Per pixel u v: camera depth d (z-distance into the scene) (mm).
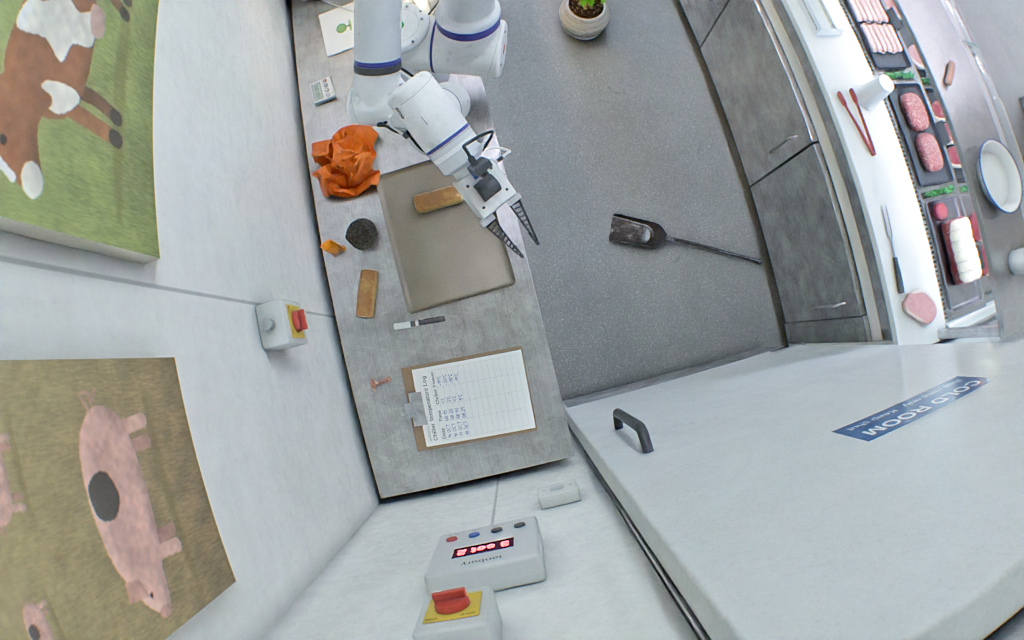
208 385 786
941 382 844
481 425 1487
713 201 2424
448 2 1100
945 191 1445
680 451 1034
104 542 418
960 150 1134
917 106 1431
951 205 1470
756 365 1859
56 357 448
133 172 614
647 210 2422
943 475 494
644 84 2446
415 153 1520
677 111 2441
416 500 1485
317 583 929
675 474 894
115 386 514
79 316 501
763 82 1873
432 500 1448
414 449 1488
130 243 594
